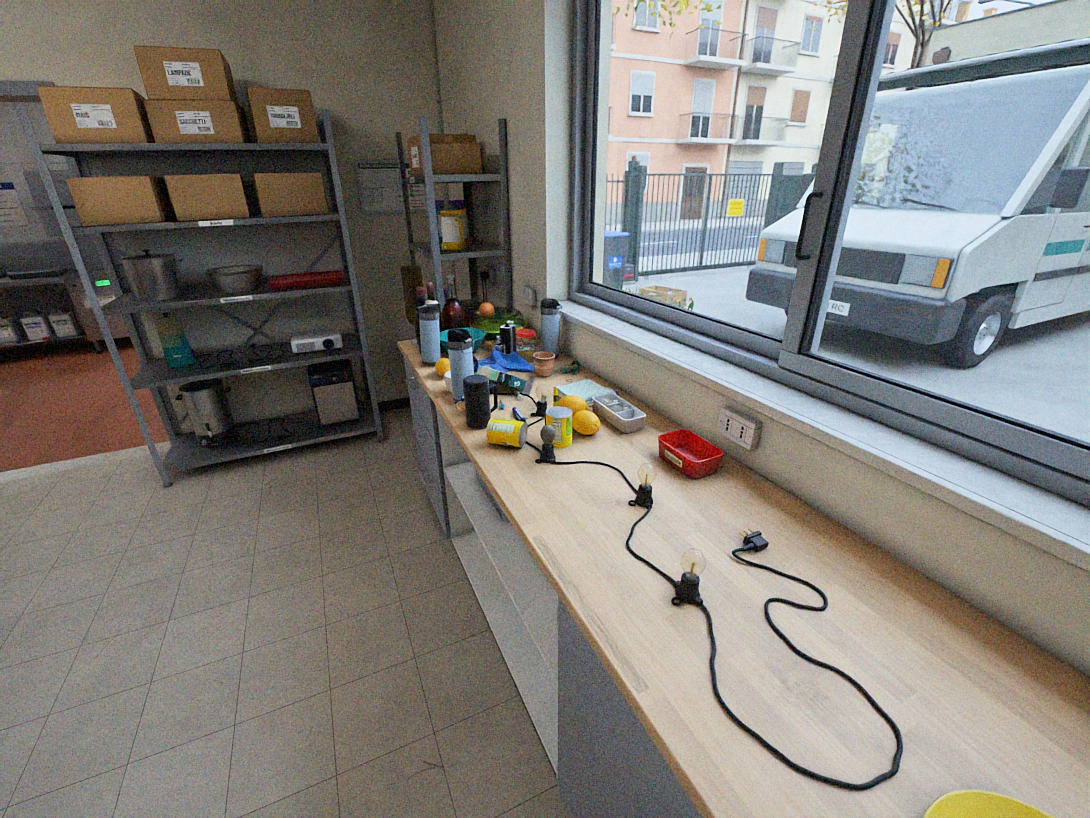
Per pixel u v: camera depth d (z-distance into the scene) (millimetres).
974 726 641
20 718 1547
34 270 5117
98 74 2401
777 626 803
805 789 581
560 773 1211
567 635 964
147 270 2483
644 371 1620
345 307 3345
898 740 624
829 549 970
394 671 1707
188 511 2592
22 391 4273
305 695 1626
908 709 667
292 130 2500
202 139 2371
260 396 3326
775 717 664
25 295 5348
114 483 2856
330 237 3142
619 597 869
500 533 1663
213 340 3077
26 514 2580
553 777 1385
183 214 2424
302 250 3101
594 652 850
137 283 2499
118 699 1612
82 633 1862
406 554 2262
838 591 869
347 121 2939
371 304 3411
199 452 2949
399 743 1479
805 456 1102
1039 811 531
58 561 2239
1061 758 599
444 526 2226
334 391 3153
